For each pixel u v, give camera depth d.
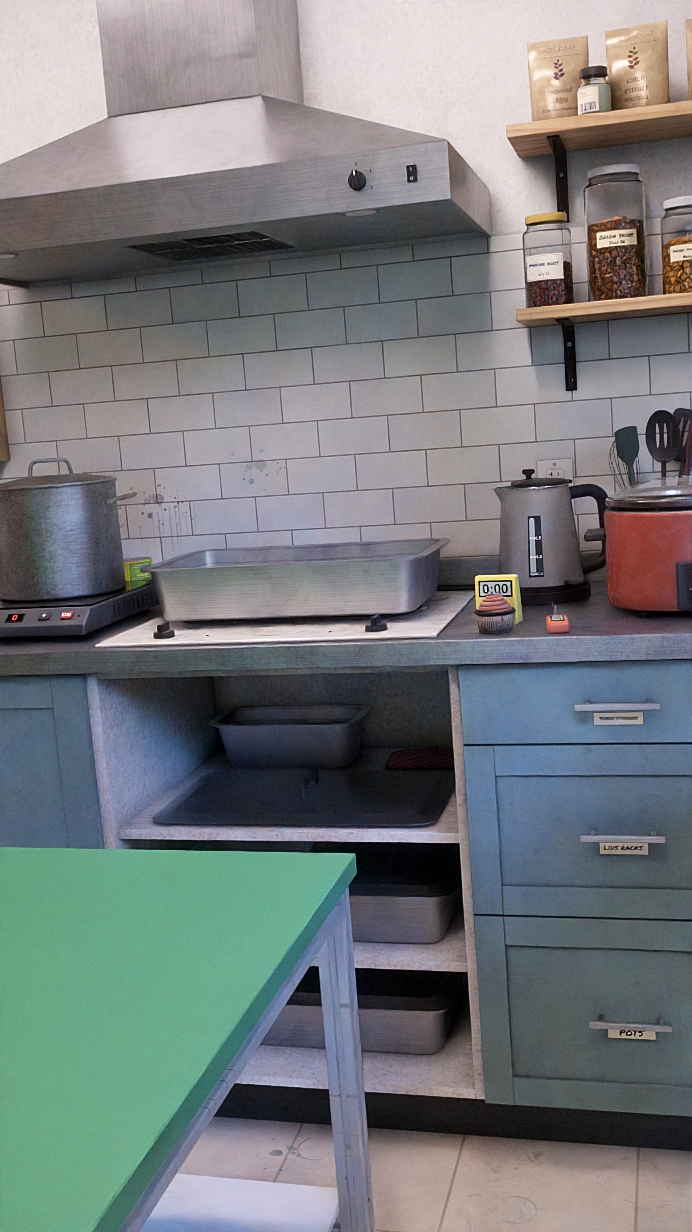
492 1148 2.167
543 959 2.055
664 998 2.015
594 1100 2.068
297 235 2.322
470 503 2.549
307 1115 2.286
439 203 2.089
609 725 1.956
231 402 2.637
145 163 2.140
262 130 2.129
